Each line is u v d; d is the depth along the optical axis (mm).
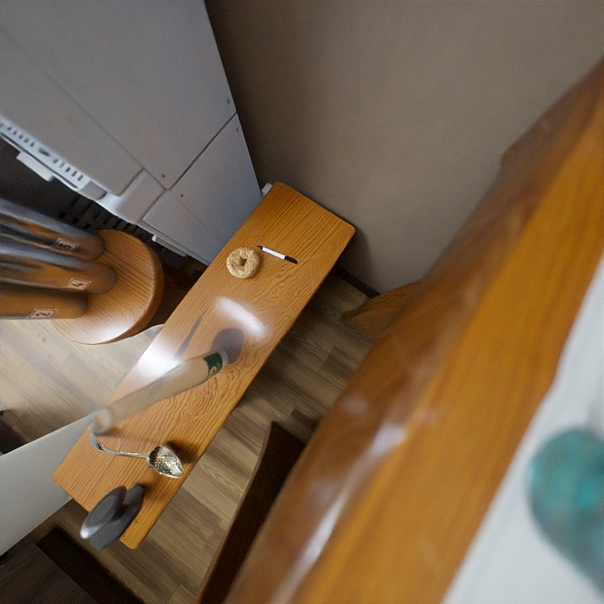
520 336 75
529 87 145
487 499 67
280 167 423
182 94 234
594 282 78
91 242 354
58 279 283
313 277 395
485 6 128
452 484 68
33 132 158
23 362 774
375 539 65
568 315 76
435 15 143
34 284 266
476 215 125
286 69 239
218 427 357
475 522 66
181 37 202
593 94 93
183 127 258
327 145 301
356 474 71
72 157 186
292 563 69
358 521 66
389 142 242
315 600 63
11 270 235
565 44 123
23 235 271
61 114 165
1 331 791
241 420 748
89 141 189
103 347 784
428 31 151
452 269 102
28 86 144
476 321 75
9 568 555
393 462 69
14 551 683
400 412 72
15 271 239
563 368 72
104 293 367
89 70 164
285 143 351
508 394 72
